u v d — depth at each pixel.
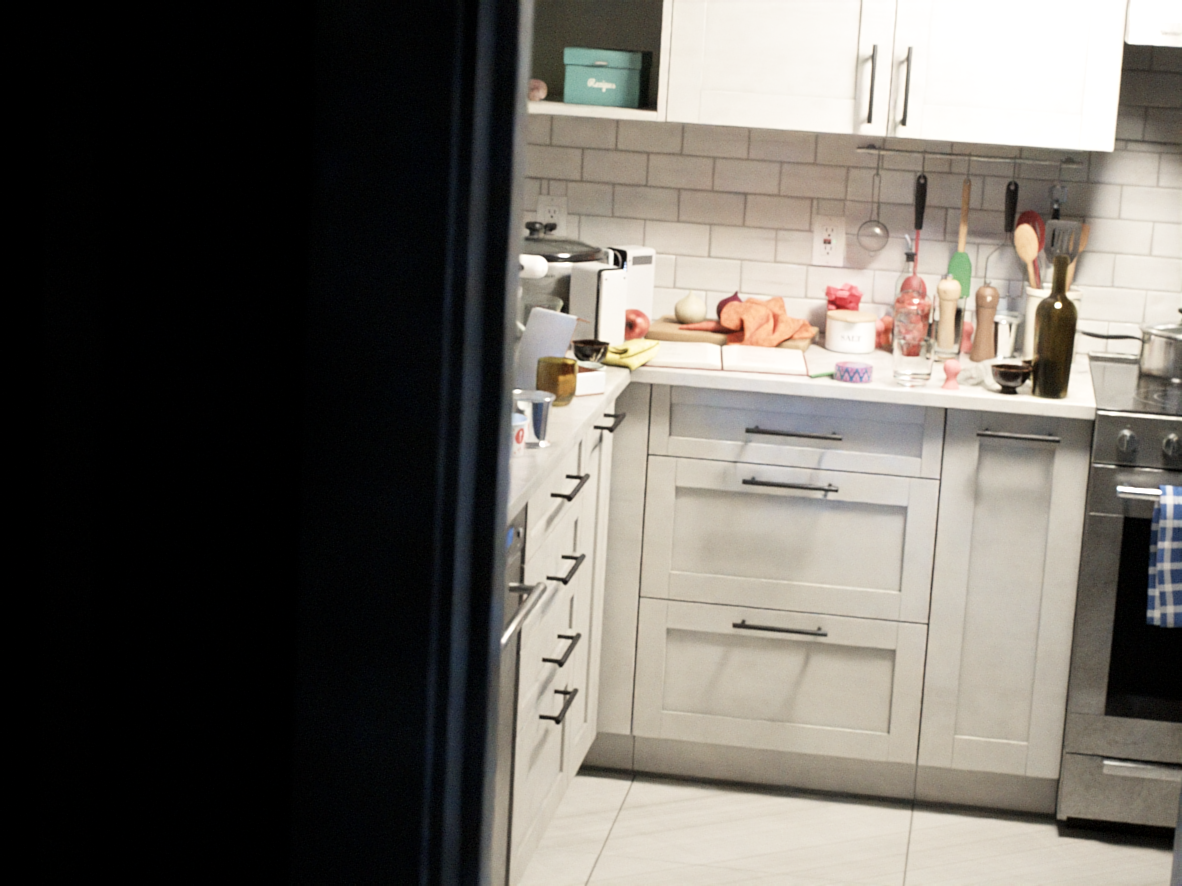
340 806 1.286
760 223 5.825
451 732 1.293
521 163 1.290
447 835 1.306
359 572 1.260
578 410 4.812
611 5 5.770
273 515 1.278
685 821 5.301
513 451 4.362
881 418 5.256
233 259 1.255
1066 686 5.303
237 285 1.257
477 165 1.236
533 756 4.710
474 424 1.284
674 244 5.866
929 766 5.452
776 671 5.406
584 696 5.301
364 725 1.276
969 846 5.244
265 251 1.251
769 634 5.385
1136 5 5.154
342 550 1.259
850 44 5.401
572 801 5.380
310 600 1.267
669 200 5.848
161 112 1.246
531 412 4.443
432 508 1.248
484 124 1.245
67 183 1.244
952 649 5.327
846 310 5.682
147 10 1.237
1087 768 5.278
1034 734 5.334
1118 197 5.684
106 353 1.275
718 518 5.361
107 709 1.313
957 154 5.683
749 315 5.545
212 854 1.319
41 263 1.262
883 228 5.722
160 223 1.257
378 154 1.217
